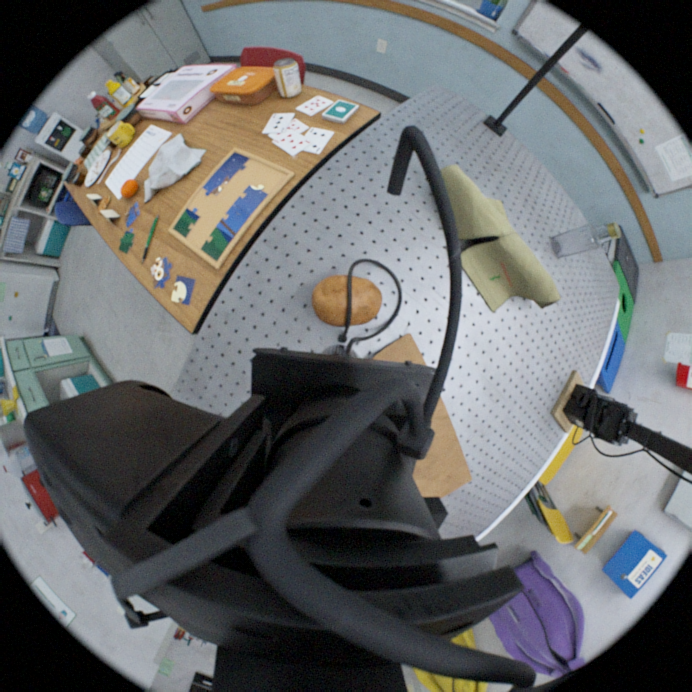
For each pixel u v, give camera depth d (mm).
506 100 531
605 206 586
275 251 333
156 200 376
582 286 360
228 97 313
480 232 281
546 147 631
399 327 354
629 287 591
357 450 60
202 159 371
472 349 363
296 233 331
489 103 625
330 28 435
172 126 338
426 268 345
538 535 583
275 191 387
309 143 380
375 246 338
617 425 207
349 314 283
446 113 304
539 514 463
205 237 396
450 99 295
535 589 334
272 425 103
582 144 414
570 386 369
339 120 366
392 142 314
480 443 386
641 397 438
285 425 87
